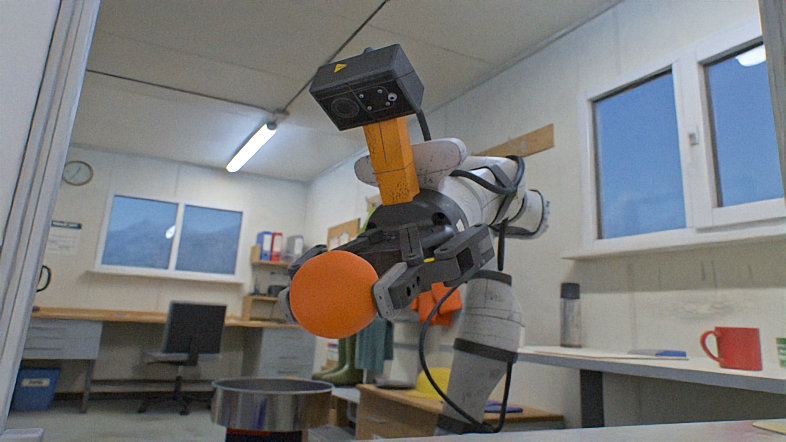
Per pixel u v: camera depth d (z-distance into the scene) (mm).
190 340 3867
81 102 3560
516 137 2602
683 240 1644
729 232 1525
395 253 346
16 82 287
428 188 418
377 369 2982
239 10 2391
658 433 482
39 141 335
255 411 2054
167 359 3814
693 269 1699
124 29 2601
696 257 1697
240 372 4715
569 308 1932
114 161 4596
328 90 369
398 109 373
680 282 1731
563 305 1949
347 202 4377
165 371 4446
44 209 328
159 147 4464
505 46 2587
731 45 1685
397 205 395
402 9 2323
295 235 4944
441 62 2779
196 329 3901
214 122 3816
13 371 307
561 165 2300
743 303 1549
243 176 5087
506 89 2738
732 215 1592
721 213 1622
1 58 255
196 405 4189
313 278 287
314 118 3649
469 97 3032
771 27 755
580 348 1902
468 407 774
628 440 444
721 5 1769
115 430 3196
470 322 782
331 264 286
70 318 3689
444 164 408
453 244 318
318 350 4389
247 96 3333
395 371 3240
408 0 2255
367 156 431
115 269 4425
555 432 465
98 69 3053
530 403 2220
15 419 3376
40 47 326
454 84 3027
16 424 3239
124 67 3011
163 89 3287
